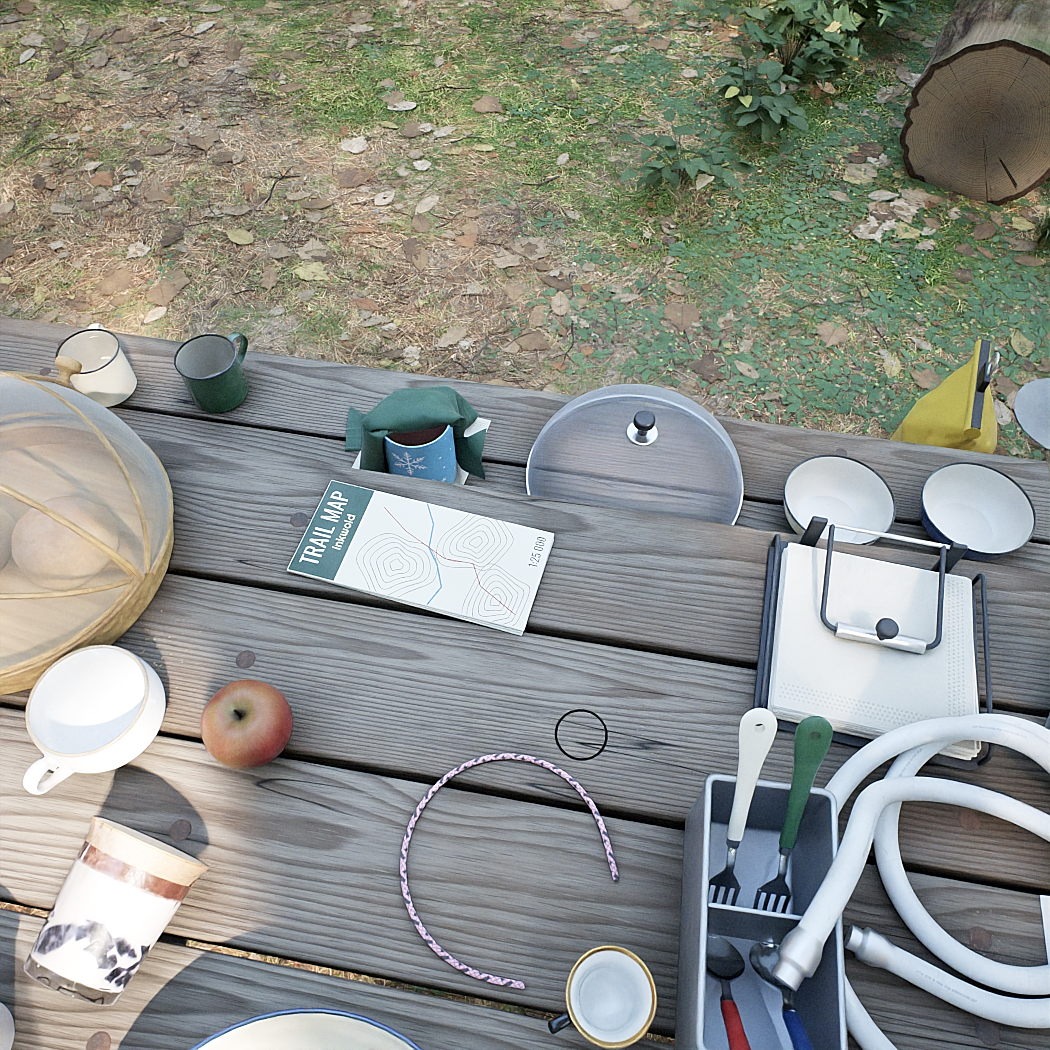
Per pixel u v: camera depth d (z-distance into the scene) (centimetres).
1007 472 125.9
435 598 78.9
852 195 227.3
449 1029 61.4
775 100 231.9
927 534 120.2
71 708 72.2
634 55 261.7
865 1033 59.9
